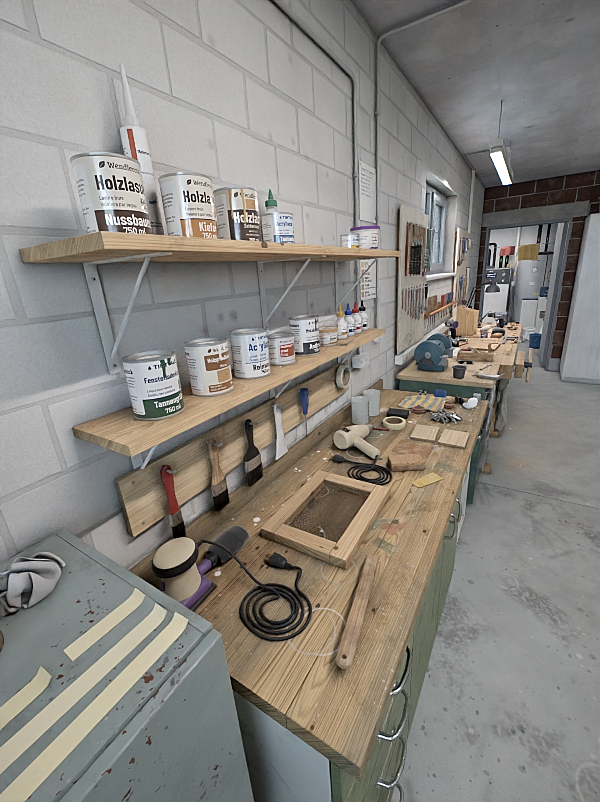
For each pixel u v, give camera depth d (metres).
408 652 0.758
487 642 1.517
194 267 0.884
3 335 0.576
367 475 1.257
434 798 1.078
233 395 0.804
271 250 0.743
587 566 1.858
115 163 0.526
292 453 1.352
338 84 1.352
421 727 1.249
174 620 0.471
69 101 0.614
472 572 1.869
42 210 0.600
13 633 0.469
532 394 4.302
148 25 0.712
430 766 1.149
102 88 0.656
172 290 0.838
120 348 0.747
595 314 4.254
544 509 2.306
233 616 0.762
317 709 0.588
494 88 2.112
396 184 2.004
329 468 1.317
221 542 0.907
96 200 0.532
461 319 3.466
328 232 1.422
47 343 0.631
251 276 1.066
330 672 0.642
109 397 0.739
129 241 0.483
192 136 0.832
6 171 0.553
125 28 0.676
